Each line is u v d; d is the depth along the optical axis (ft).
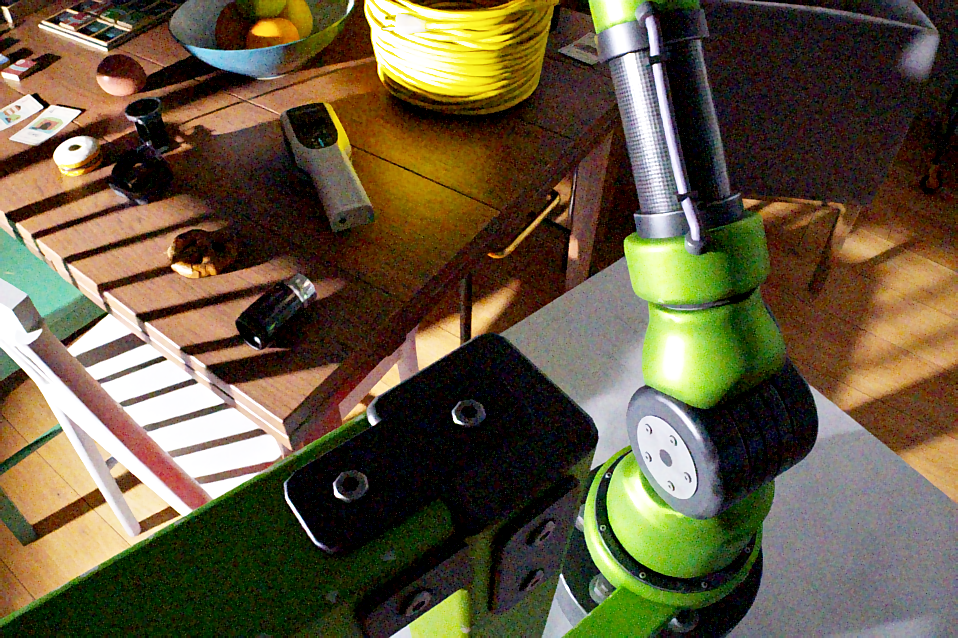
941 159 7.102
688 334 1.208
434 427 0.403
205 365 2.095
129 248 2.440
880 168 4.677
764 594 1.832
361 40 3.469
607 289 2.598
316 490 0.375
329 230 2.501
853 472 2.082
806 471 2.089
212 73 3.268
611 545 1.594
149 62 3.366
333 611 0.346
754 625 1.775
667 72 1.108
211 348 2.139
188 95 3.135
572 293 2.583
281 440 2.077
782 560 1.897
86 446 3.553
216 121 2.981
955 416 4.859
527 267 5.855
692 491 1.275
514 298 5.621
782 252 6.025
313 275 2.351
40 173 2.753
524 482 0.384
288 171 2.733
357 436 0.399
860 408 4.920
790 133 4.564
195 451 2.957
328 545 0.353
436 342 5.316
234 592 0.342
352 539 0.356
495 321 5.459
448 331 5.389
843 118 4.421
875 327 5.449
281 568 0.351
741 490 1.239
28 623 0.325
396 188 2.661
